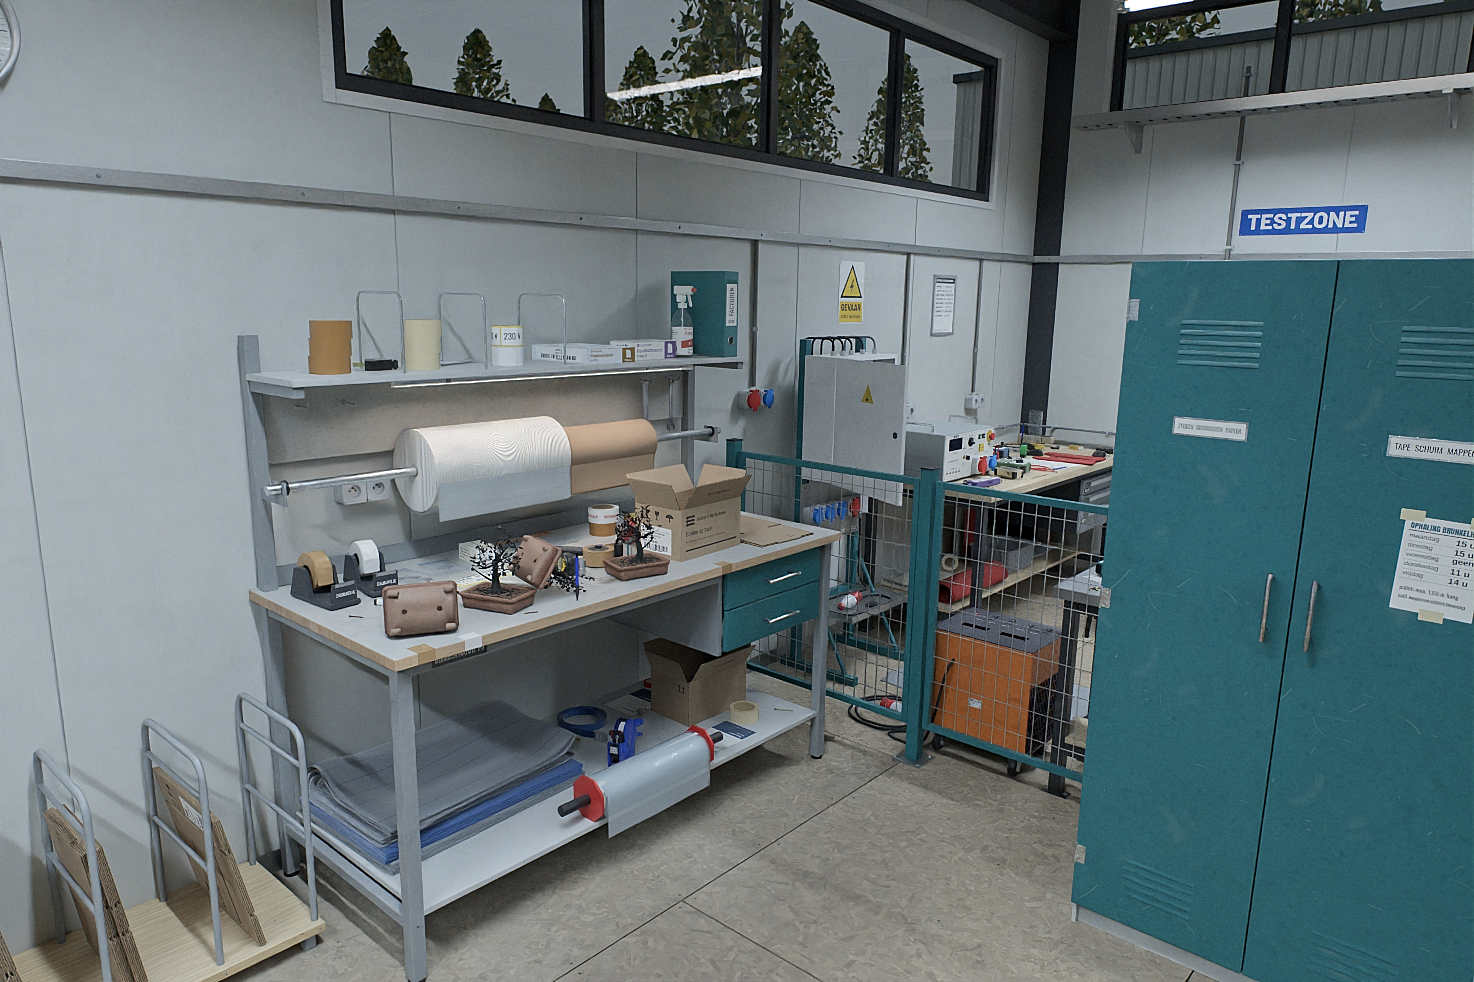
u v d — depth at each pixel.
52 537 2.420
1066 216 6.047
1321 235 5.171
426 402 3.099
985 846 3.193
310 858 2.601
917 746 3.752
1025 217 6.070
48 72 2.278
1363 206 5.028
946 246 5.412
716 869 3.039
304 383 2.499
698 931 2.741
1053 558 5.894
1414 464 2.102
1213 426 2.356
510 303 3.326
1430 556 2.105
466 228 3.158
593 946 2.671
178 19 2.462
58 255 2.345
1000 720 3.644
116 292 2.447
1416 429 2.091
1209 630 2.430
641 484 3.172
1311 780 2.324
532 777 3.044
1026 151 5.954
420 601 2.425
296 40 2.681
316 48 2.724
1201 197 5.528
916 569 3.637
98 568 2.506
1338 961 2.338
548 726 3.199
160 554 2.612
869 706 3.886
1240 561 2.360
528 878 2.975
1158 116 5.358
